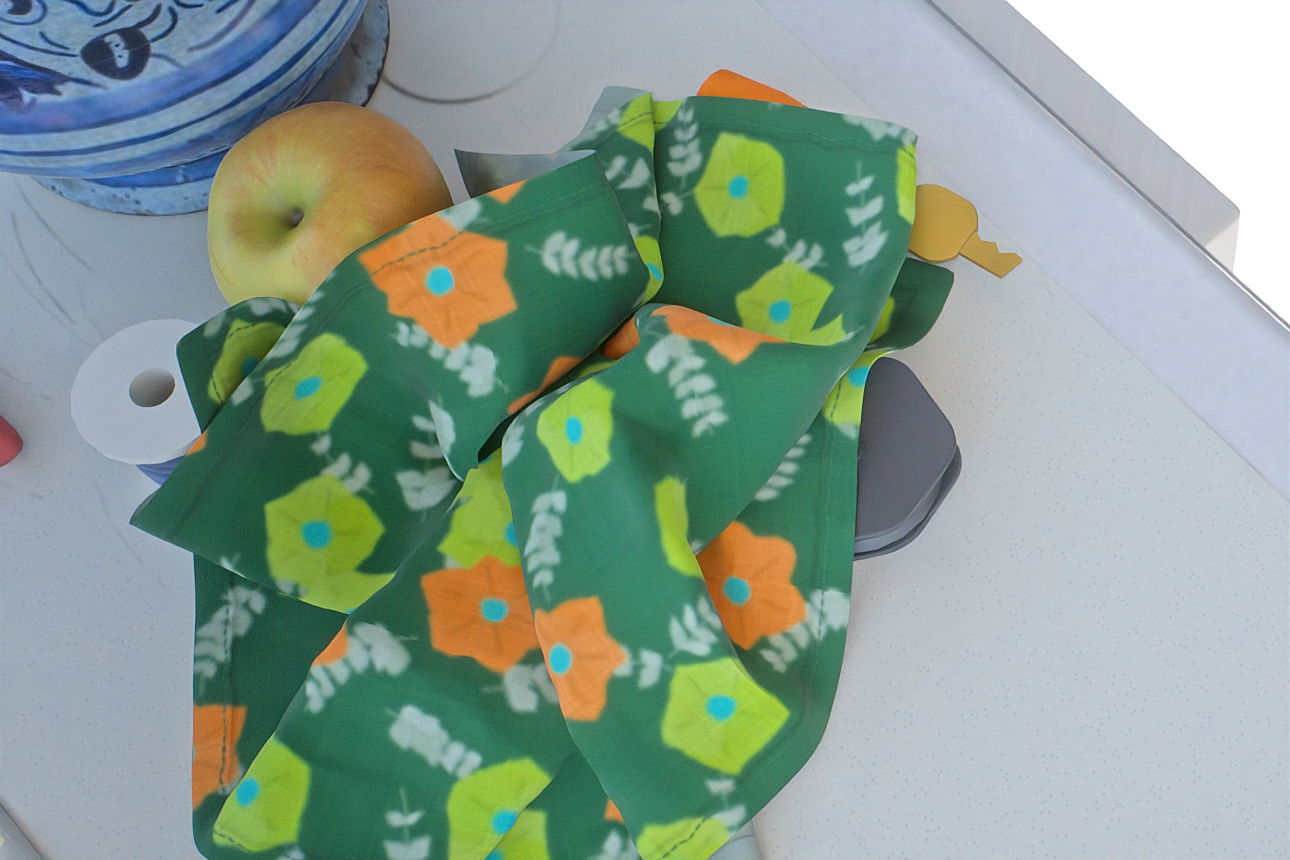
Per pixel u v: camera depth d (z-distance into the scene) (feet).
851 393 1.827
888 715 1.791
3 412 1.903
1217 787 1.768
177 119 1.803
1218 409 1.930
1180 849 1.743
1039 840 1.745
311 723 1.685
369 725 1.689
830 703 1.788
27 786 1.750
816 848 1.738
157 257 1.978
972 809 1.755
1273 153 4.847
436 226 1.754
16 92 1.747
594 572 1.710
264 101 1.852
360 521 1.844
